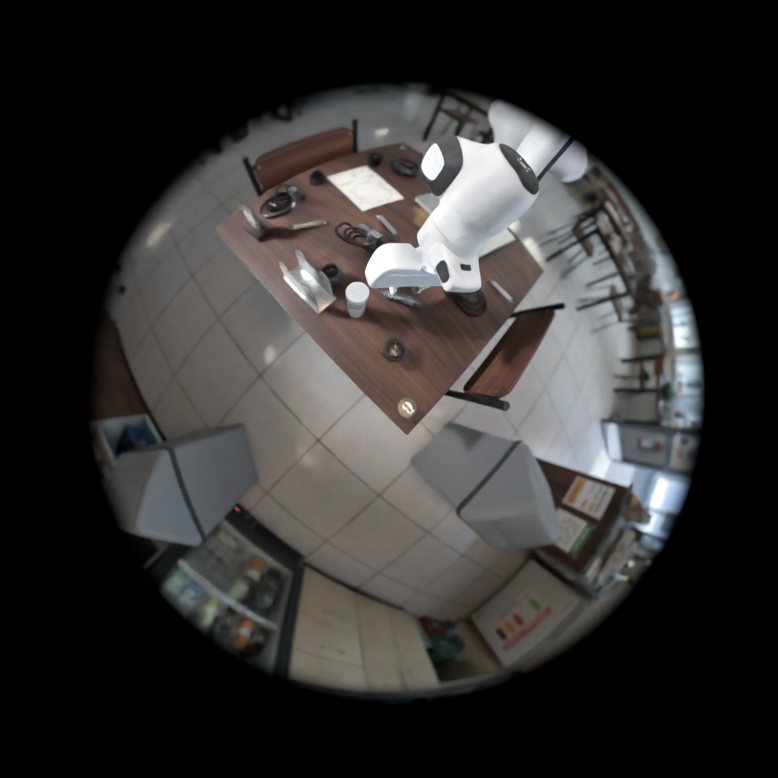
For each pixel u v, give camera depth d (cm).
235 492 73.0
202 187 76.9
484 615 129.0
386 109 115.3
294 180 36.5
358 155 40.5
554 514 53.5
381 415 119.1
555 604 91.2
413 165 45.0
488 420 136.3
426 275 32.4
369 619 85.4
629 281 94.4
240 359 99.5
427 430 125.6
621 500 60.4
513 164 10.0
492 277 50.4
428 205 44.4
